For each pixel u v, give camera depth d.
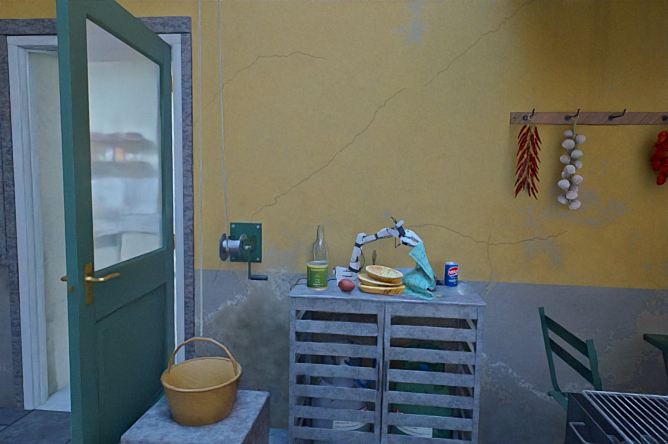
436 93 2.208
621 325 2.207
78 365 1.570
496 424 2.322
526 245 2.224
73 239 1.529
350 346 1.913
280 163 2.328
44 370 2.672
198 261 2.428
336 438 1.958
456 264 2.088
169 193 2.350
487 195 2.224
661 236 2.150
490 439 2.333
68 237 1.529
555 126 2.159
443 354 1.871
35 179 2.557
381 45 2.218
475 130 2.203
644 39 2.082
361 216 2.305
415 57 2.204
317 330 1.924
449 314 1.853
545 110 2.158
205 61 2.325
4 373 2.625
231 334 2.444
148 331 2.136
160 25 2.306
